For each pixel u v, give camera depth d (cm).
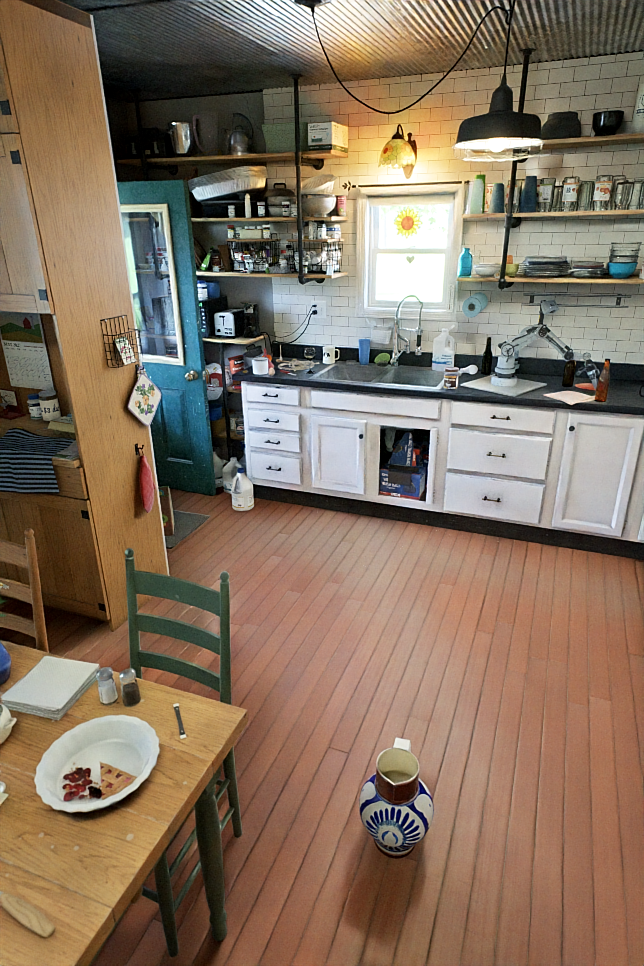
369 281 412.0
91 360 259.2
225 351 466.1
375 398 368.8
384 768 192.4
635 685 261.3
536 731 238.3
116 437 280.3
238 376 396.8
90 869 111.4
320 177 387.7
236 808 192.8
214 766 133.9
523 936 172.1
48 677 153.1
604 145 332.4
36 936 101.7
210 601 170.8
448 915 176.9
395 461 399.1
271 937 172.2
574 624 299.9
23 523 289.8
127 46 290.3
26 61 213.5
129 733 137.1
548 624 300.0
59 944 100.5
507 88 211.9
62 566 291.3
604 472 337.3
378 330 409.0
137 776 128.7
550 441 341.0
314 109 379.7
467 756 227.5
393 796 181.7
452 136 358.0
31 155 219.5
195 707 147.0
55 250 234.3
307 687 261.2
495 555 361.5
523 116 206.5
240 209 396.9
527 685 261.3
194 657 280.0
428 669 270.8
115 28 264.9
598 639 289.3
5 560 199.6
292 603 318.3
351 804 209.4
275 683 263.6
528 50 302.9
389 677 266.4
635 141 318.5
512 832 199.9
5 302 242.5
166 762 132.4
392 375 406.2
